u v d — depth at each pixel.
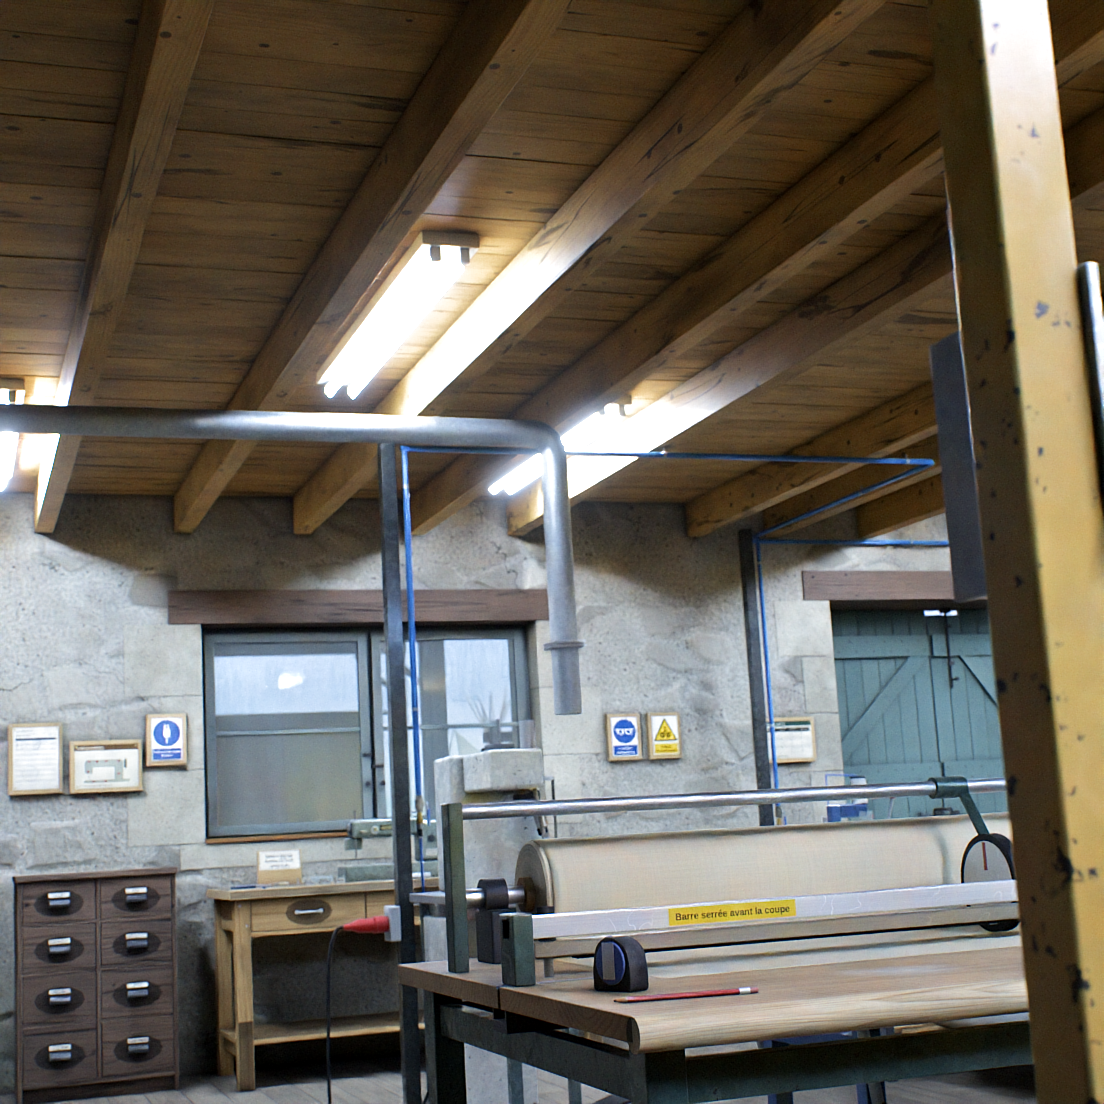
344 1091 7.247
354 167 4.503
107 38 3.722
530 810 2.606
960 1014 1.928
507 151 4.460
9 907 7.894
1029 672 0.718
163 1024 7.599
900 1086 6.548
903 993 1.915
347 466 7.494
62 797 8.061
